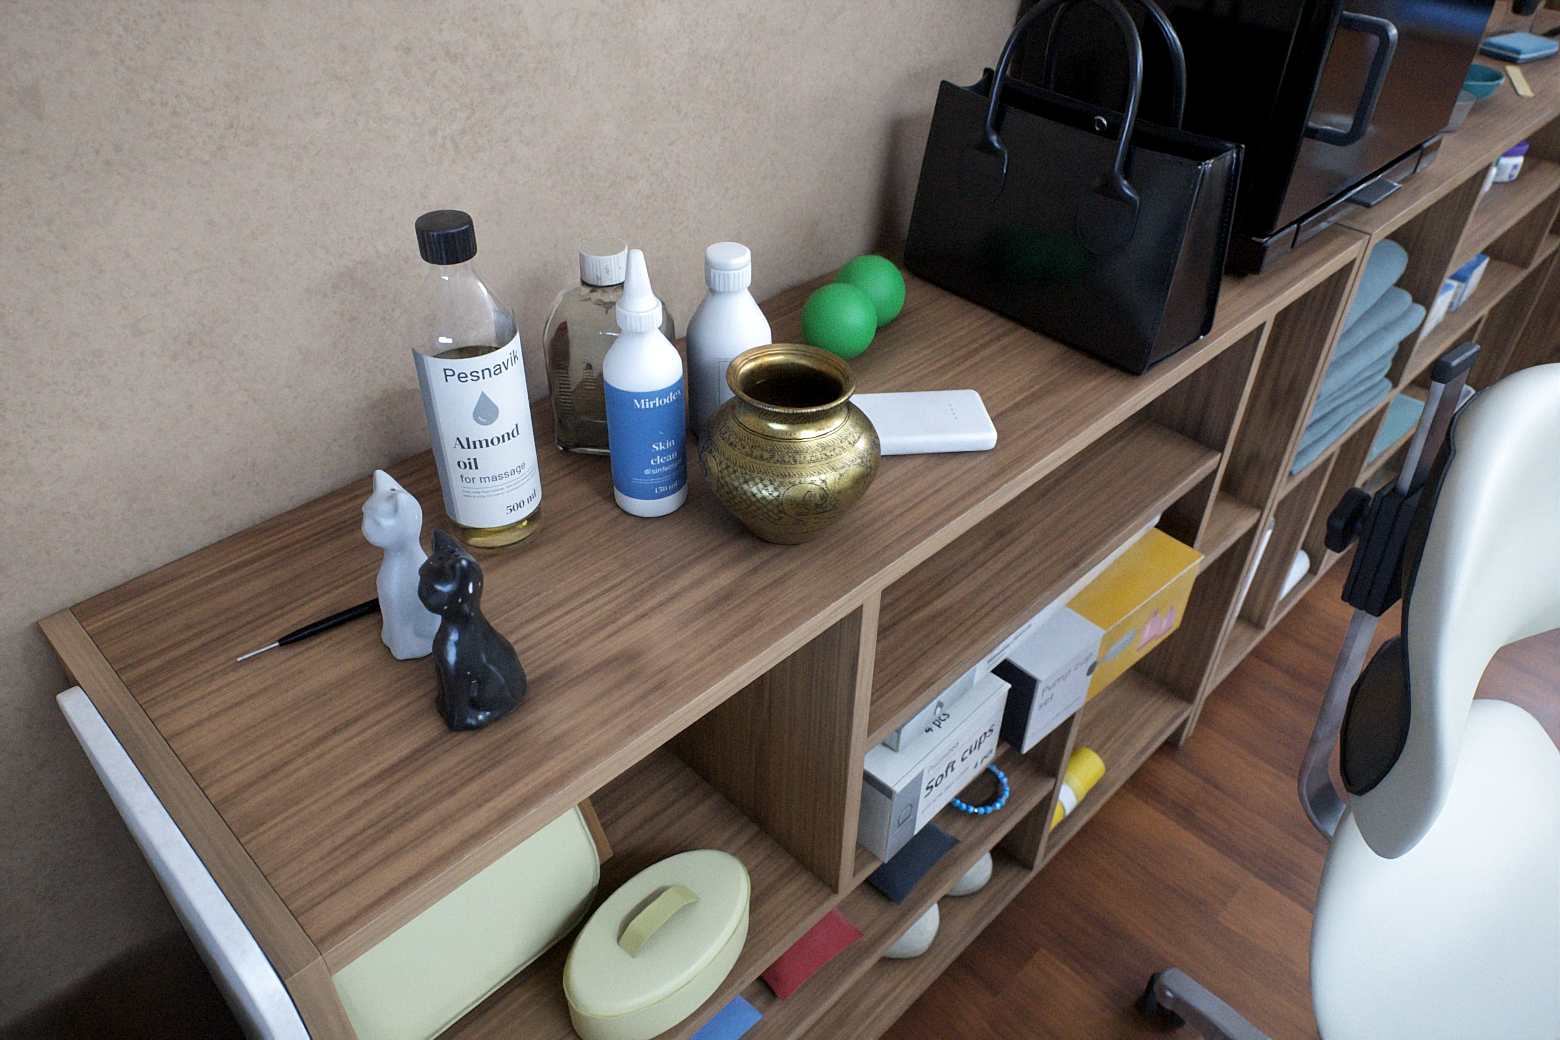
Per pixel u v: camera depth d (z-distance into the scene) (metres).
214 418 0.714
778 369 0.727
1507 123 1.455
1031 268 0.960
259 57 0.635
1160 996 1.270
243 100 0.640
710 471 0.702
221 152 0.644
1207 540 1.329
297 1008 0.514
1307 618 1.881
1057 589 0.991
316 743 0.607
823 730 0.842
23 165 0.578
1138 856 1.503
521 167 0.792
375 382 0.786
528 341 0.868
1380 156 1.151
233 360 0.705
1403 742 0.709
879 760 0.930
